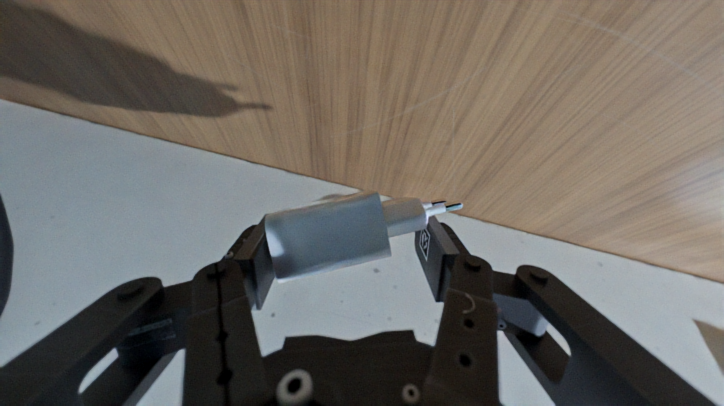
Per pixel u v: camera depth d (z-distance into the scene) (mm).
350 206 99
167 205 227
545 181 196
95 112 252
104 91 224
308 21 138
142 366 72
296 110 192
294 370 53
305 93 177
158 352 73
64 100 247
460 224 252
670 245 226
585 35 118
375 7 126
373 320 197
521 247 246
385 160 216
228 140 242
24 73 228
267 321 189
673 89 129
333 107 182
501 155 184
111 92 223
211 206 231
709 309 237
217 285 73
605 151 164
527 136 167
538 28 119
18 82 240
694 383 205
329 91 172
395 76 153
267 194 244
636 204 196
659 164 164
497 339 54
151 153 253
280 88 179
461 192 229
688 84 126
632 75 127
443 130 177
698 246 220
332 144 215
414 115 172
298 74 166
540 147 172
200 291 71
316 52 151
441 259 93
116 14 162
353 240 99
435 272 100
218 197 236
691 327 227
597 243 248
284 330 187
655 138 151
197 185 240
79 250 201
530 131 163
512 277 88
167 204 227
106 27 171
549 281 79
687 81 125
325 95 175
